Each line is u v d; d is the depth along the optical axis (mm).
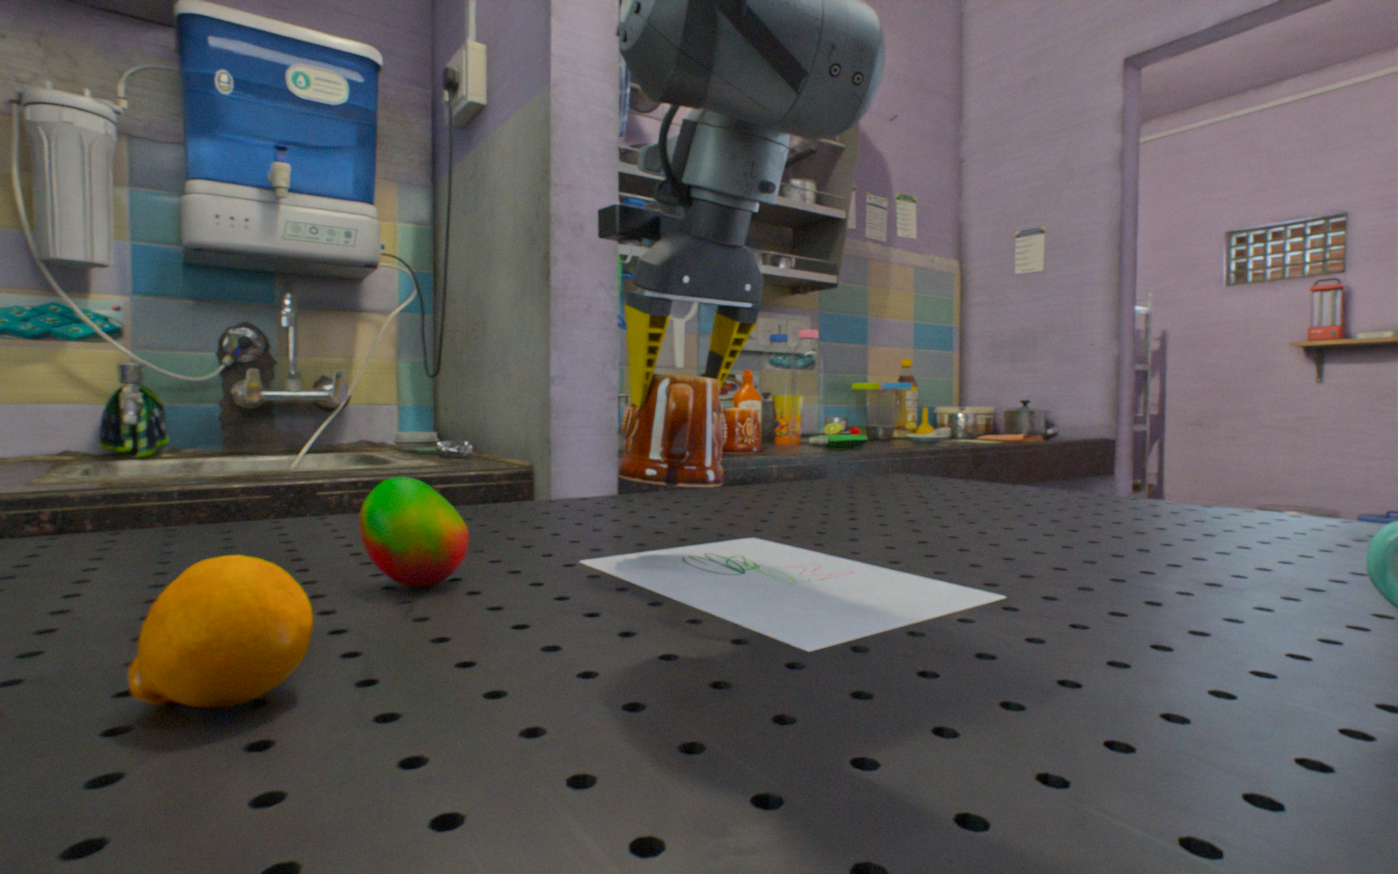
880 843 242
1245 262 3940
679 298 620
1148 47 2209
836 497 1140
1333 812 263
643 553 712
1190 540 791
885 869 229
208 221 1245
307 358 1519
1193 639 453
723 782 282
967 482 1359
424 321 1508
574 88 1150
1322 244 3677
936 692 370
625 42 461
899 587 582
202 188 1248
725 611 515
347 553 704
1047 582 598
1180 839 246
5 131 1250
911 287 2600
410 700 358
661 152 565
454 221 1530
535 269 1186
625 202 1272
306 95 1325
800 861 233
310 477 1022
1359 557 702
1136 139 2331
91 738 317
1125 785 279
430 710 347
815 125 500
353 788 276
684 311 2050
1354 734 330
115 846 241
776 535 813
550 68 1128
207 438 1422
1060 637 457
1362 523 905
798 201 1978
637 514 962
